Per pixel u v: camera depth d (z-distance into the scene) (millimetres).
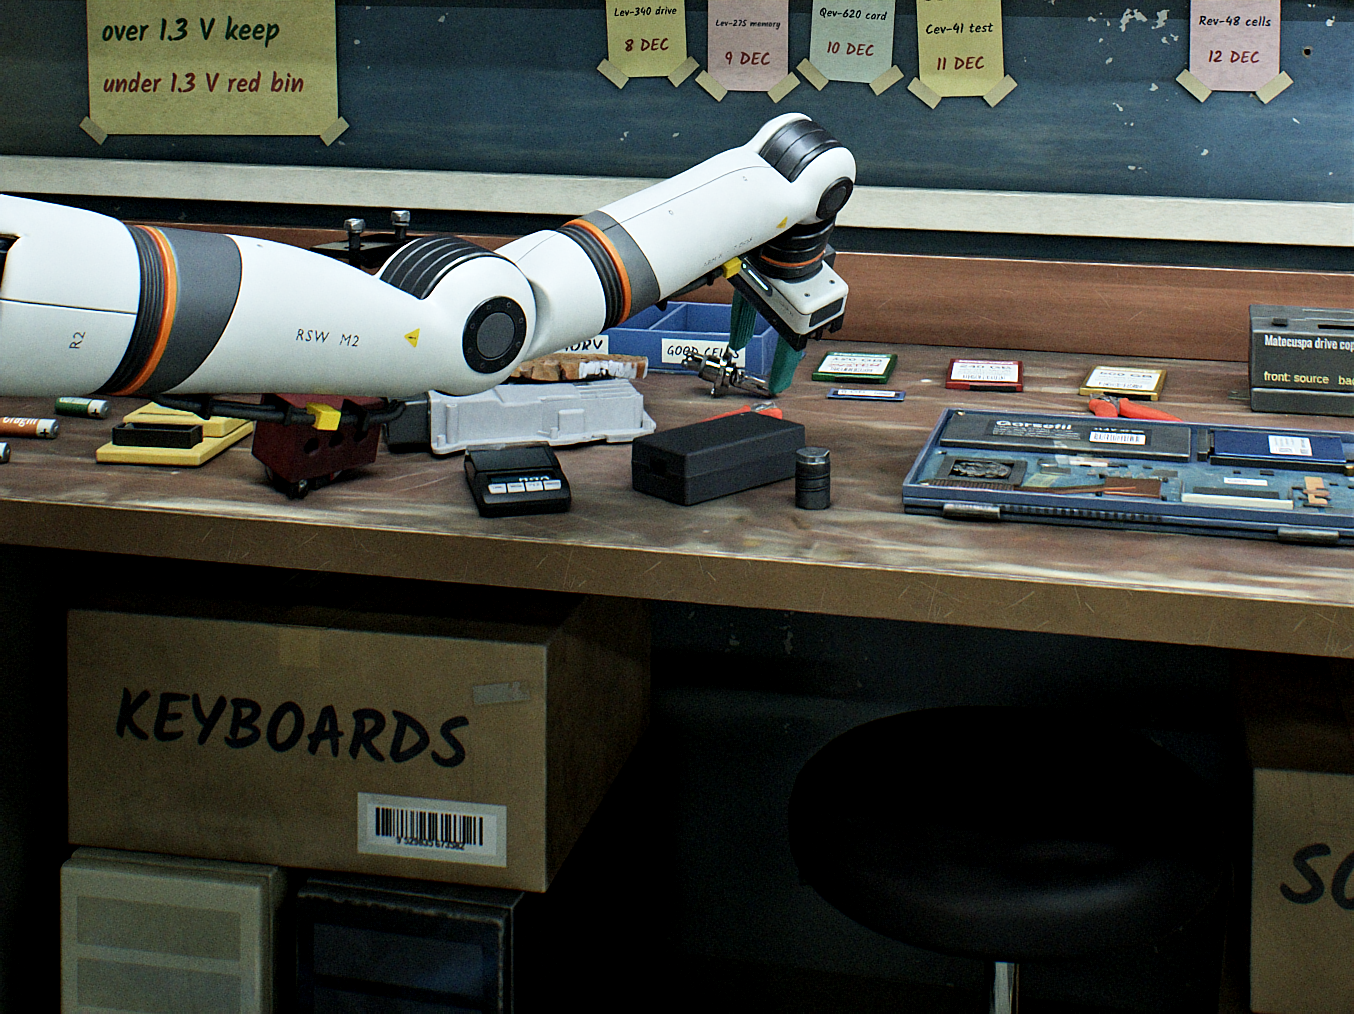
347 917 1527
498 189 2023
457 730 1543
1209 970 1913
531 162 2040
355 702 1558
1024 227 1905
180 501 1388
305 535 1344
